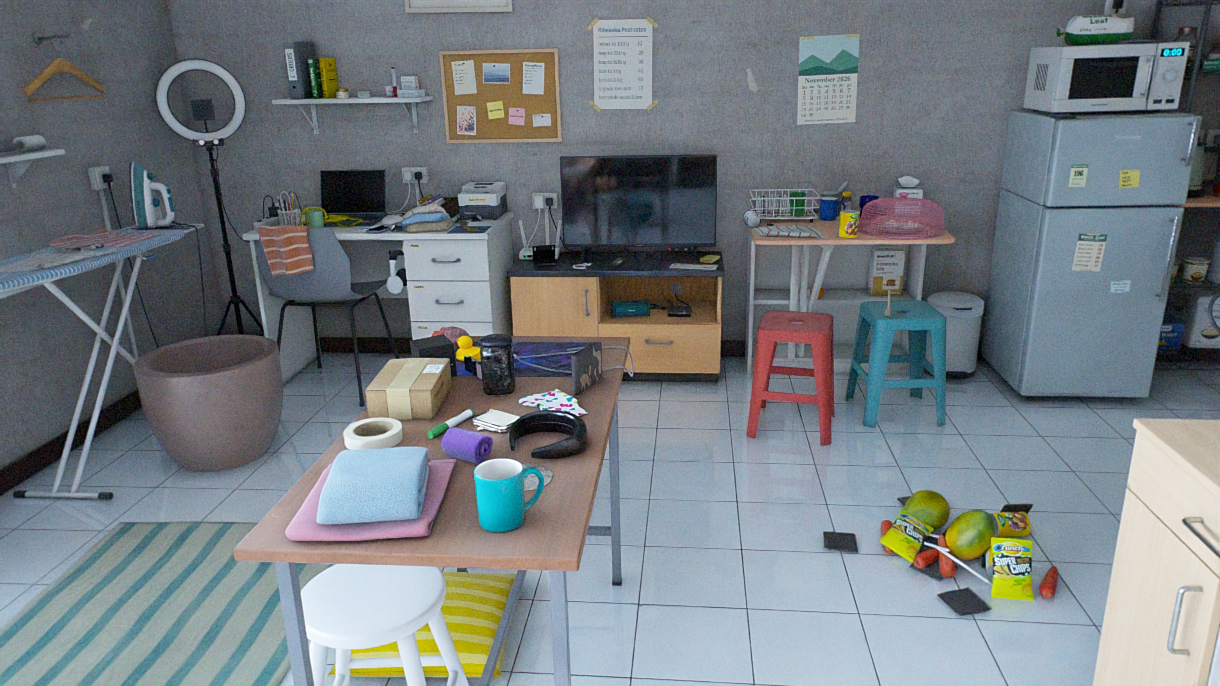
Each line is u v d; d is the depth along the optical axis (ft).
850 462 10.564
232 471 10.757
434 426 5.921
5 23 10.425
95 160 11.920
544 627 7.655
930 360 13.245
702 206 13.070
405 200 14.113
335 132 13.879
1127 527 5.704
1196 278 12.118
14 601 8.290
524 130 13.529
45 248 10.586
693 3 12.742
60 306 11.288
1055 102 11.332
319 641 5.327
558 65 13.174
